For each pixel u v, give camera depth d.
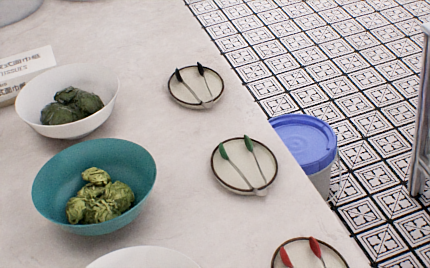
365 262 1.114
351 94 2.973
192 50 1.705
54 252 1.206
